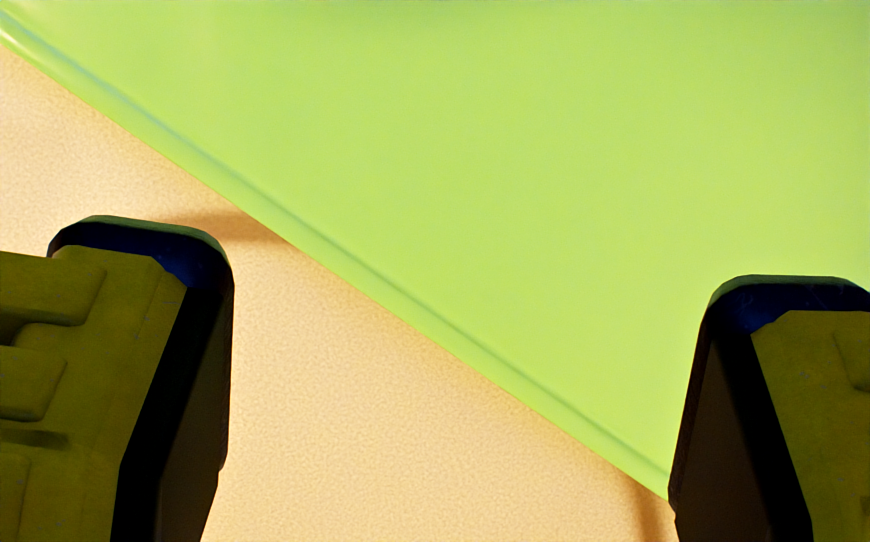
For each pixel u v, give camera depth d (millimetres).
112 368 144
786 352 152
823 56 220
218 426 160
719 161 225
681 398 237
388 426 248
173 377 146
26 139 231
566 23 218
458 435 249
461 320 232
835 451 143
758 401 149
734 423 149
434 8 216
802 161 225
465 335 233
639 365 235
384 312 242
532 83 220
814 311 156
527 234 228
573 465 252
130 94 219
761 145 224
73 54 217
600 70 220
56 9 214
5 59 227
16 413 138
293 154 222
